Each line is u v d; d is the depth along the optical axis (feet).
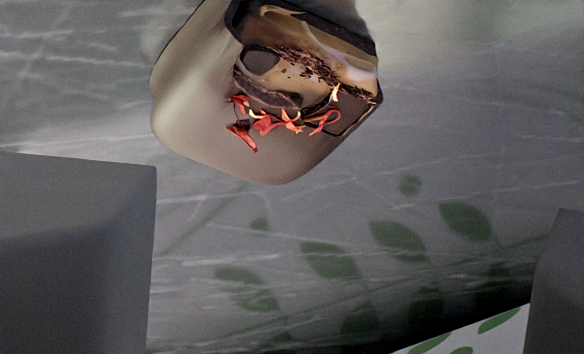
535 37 0.753
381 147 0.798
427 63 0.759
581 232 0.239
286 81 0.711
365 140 0.793
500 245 0.859
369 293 0.879
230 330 0.893
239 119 0.716
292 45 0.706
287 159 0.738
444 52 0.755
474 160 0.810
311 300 0.880
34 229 0.194
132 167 0.274
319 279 0.868
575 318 0.186
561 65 0.767
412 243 0.852
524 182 0.825
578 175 0.824
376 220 0.837
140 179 0.257
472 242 0.855
